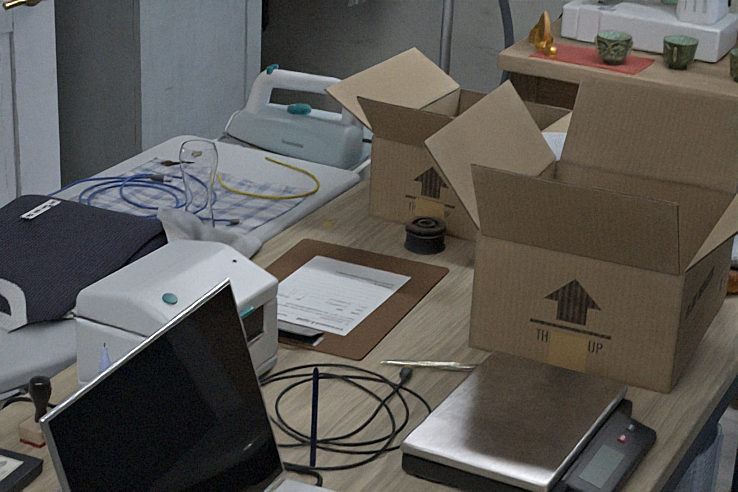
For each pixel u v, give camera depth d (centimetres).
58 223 213.4
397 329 198.6
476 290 191.2
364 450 170.1
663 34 361.0
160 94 361.9
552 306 187.5
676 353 183.5
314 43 458.2
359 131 257.2
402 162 228.1
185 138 264.4
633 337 184.3
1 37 329.1
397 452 170.0
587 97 215.3
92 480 132.2
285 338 194.0
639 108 212.5
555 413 170.4
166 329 144.5
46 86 341.1
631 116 212.5
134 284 172.9
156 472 140.6
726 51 364.1
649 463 170.1
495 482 160.0
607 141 212.7
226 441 151.5
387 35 445.7
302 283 209.7
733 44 369.0
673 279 179.6
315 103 465.0
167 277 175.0
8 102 335.6
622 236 177.5
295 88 260.1
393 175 229.6
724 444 354.9
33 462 161.9
